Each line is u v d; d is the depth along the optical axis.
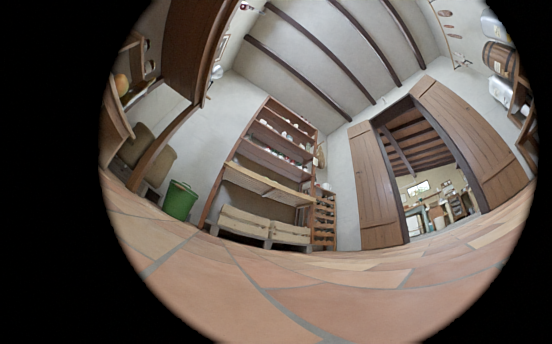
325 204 1.969
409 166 4.291
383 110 2.134
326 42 1.697
